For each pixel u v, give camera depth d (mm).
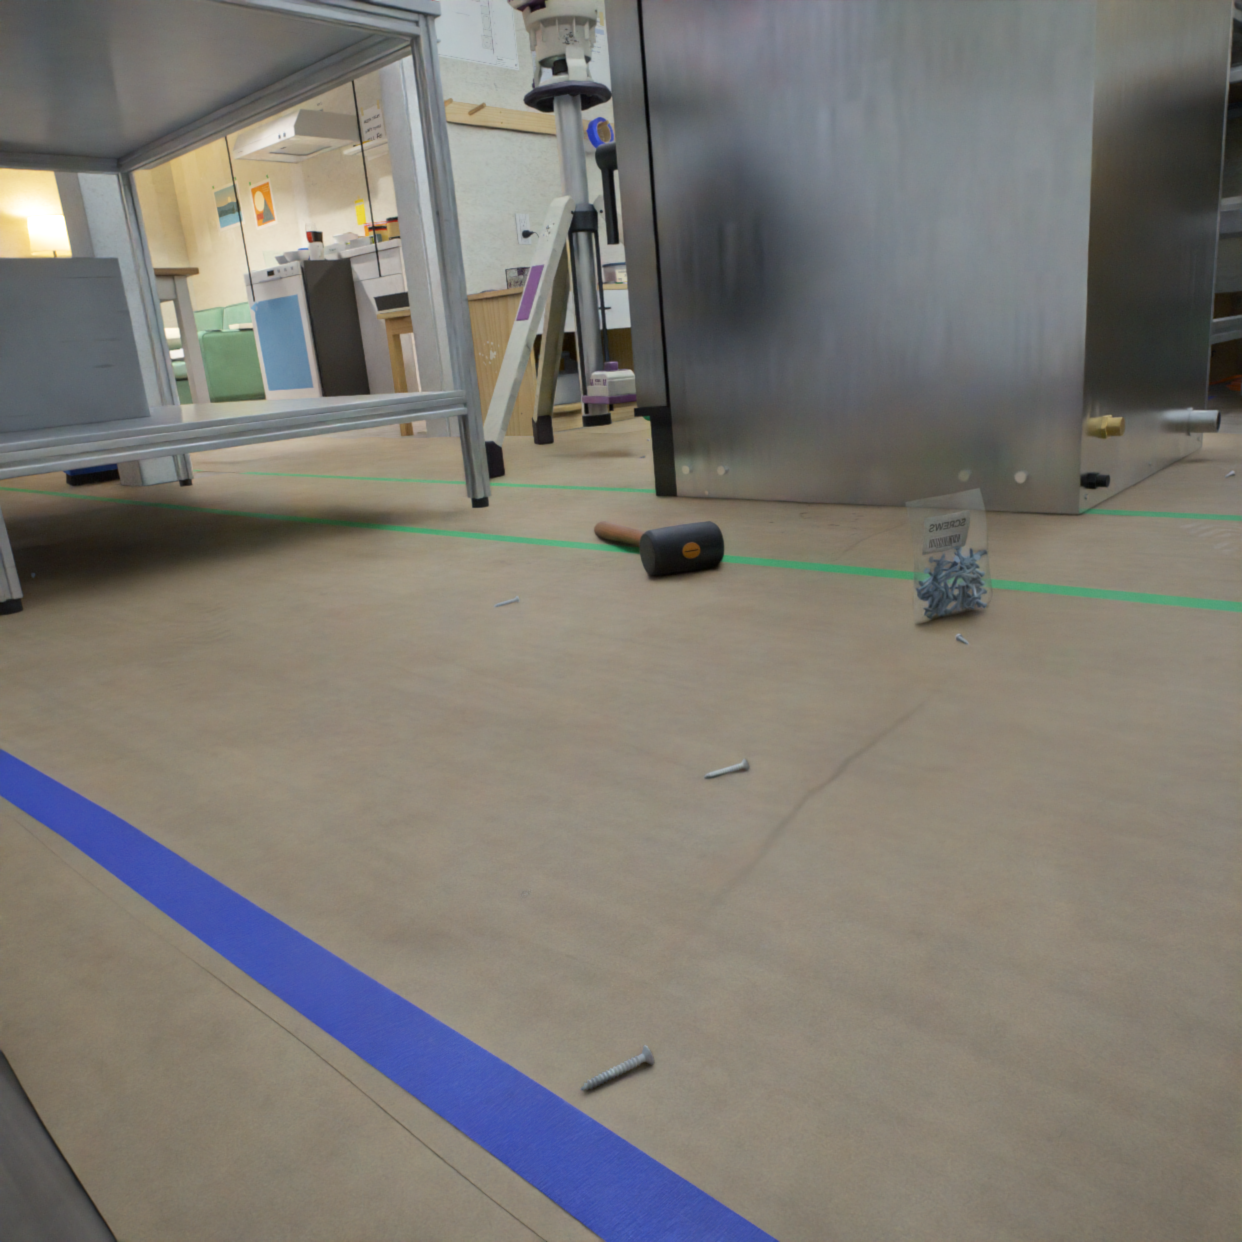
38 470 1380
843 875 541
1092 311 1347
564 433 3499
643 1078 405
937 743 697
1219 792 594
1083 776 629
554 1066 416
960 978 449
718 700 816
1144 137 1429
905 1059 403
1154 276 1541
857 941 482
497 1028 443
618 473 2292
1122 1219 324
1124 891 503
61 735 871
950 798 616
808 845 575
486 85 3694
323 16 1603
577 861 580
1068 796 605
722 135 1618
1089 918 484
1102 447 1445
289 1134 392
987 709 748
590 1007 451
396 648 1046
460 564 1441
